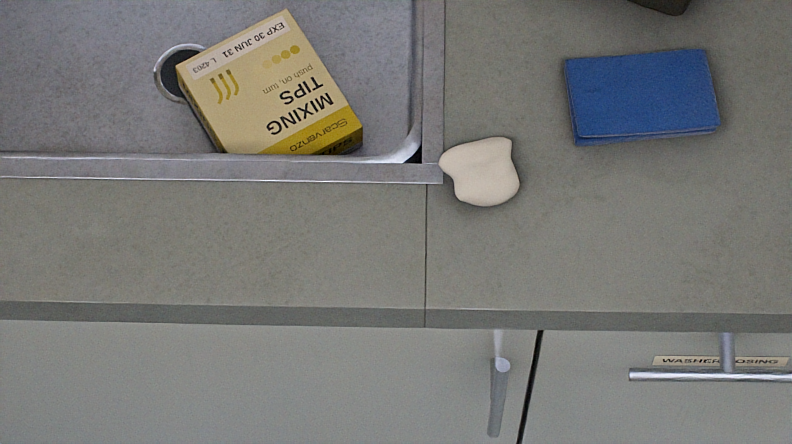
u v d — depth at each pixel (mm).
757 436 1704
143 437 1738
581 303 1371
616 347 1498
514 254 1386
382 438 1724
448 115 1431
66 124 1644
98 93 1656
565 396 1608
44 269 1382
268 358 1536
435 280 1378
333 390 1605
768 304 1370
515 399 1618
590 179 1410
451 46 1455
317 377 1575
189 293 1375
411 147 1421
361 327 1468
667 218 1397
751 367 1536
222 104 1602
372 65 1666
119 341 1508
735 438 1710
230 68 1615
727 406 1627
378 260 1385
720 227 1394
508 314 1377
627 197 1404
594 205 1402
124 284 1378
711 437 1708
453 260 1384
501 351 1511
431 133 1424
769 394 1597
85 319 1403
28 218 1399
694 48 1454
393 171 1411
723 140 1423
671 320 1382
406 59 1668
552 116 1431
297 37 1627
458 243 1390
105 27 1682
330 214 1399
